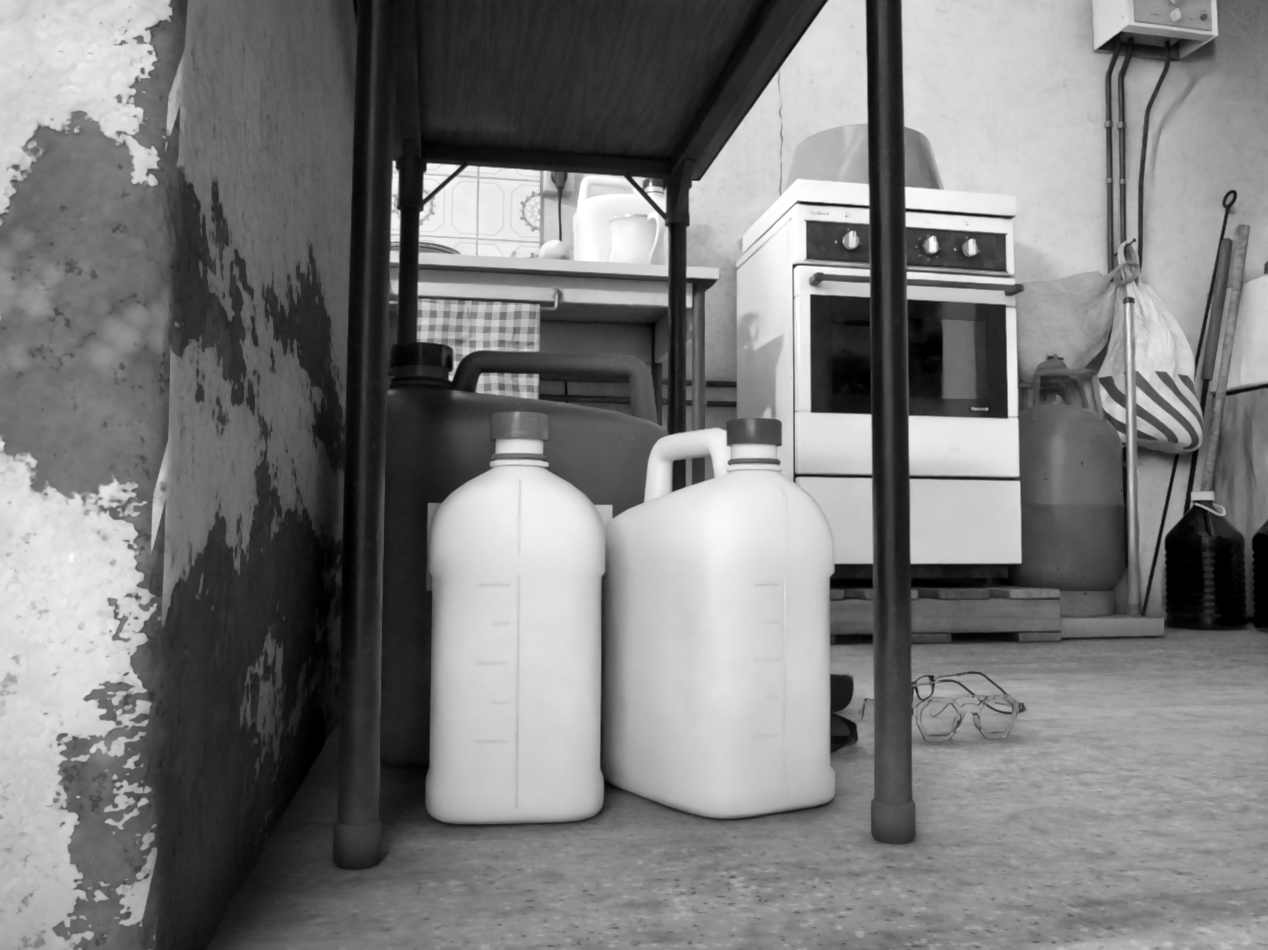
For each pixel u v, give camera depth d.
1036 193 2.898
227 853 0.562
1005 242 2.329
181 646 0.455
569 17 1.033
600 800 0.765
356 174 0.670
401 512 0.950
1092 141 2.940
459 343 2.066
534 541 0.752
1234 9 3.059
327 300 0.999
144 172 0.429
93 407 0.418
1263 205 3.031
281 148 0.695
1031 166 2.901
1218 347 2.911
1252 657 1.906
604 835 0.720
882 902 0.584
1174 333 2.807
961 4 2.896
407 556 0.946
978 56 2.894
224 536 0.538
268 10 0.636
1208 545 2.547
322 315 0.962
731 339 2.714
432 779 0.756
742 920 0.555
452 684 0.746
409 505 0.949
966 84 2.882
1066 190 2.915
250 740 0.626
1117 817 0.768
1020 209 2.886
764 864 0.655
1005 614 2.224
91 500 0.416
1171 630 2.547
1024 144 2.902
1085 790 0.855
